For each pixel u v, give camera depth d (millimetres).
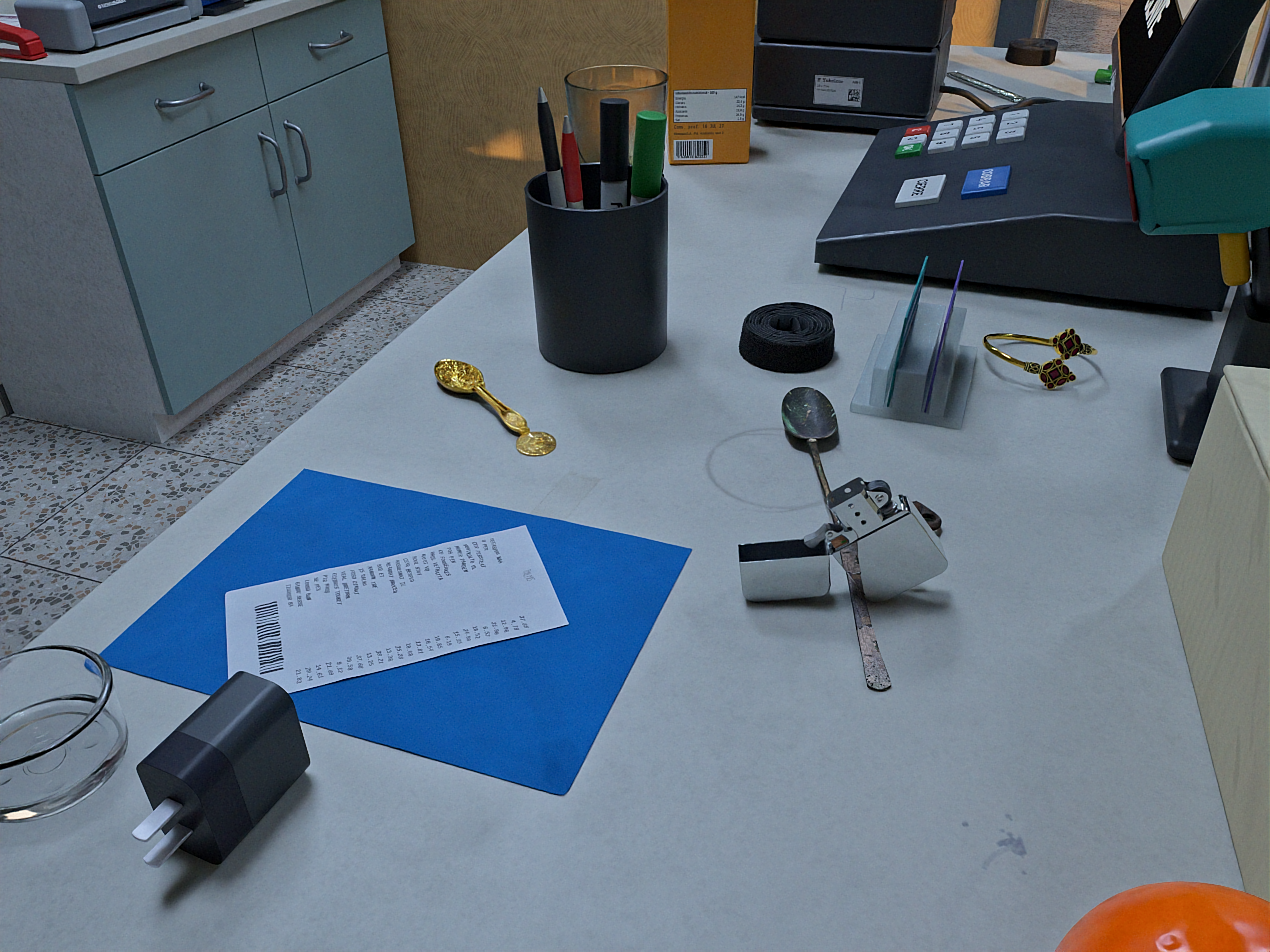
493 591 460
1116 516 500
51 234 2037
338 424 582
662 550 484
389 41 2715
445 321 687
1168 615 443
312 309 2582
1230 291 704
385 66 2687
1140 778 373
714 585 464
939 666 420
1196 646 407
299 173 2443
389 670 423
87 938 329
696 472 537
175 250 2122
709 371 625
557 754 386
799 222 821
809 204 853
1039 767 378
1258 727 338
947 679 414
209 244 2209
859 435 563
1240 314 522
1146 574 465
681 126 920
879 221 729
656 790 372
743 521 502
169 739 339
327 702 409
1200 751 383
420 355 648
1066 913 330
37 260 2089
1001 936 324
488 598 457
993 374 616
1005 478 528
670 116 915
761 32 985
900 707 403
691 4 864
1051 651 426
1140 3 777
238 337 2346
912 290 714
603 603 454
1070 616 443
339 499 522
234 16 2140
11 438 2296
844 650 429
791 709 403
